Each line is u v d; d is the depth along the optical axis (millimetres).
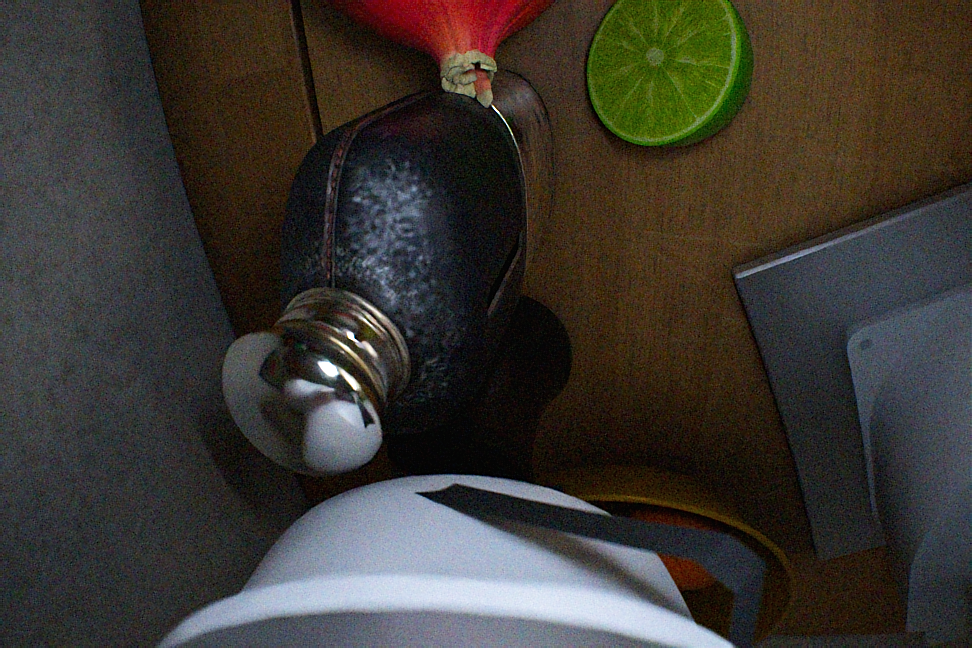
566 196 190
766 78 147
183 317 243
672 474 223
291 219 99
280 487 331
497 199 113
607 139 174
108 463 199
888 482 169
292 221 99
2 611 136
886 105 138
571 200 190
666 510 223
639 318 211
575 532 56
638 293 205
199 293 253
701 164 170
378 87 182
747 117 156
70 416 179
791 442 215
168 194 224
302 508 357
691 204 179
